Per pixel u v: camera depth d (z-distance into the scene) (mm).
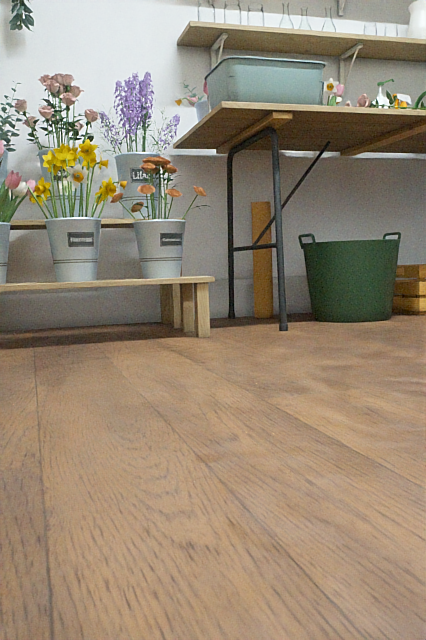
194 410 1027
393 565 485
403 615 417
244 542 535
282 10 2784
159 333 2229
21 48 2486
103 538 552
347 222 2957
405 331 2028
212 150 2742
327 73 2869
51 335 2290
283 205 2445
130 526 576
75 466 757
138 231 2055
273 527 563
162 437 872
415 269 2557
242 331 2199
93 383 1301
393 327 2157
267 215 2654
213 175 2752
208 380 1289
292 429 890
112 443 851
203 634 404
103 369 1477
